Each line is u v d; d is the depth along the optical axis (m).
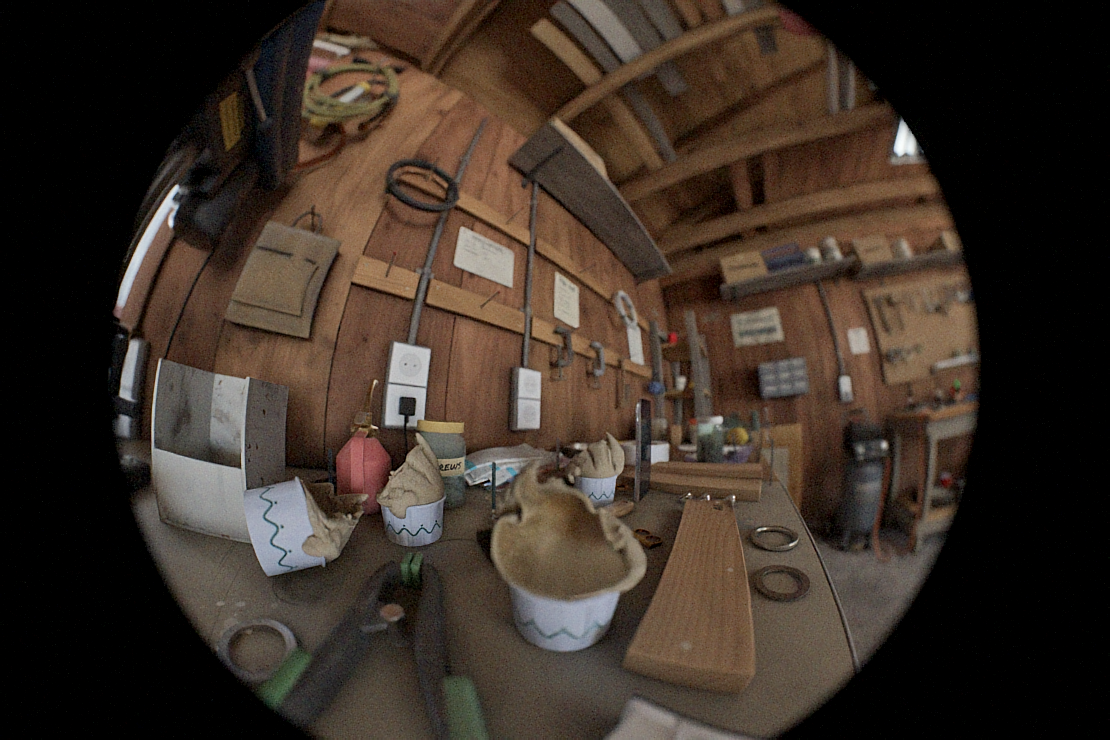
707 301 1.905
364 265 0.397
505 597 0.121
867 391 0.747
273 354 0.266
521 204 0.826
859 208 0.615
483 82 0.689
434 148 0.544
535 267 0.835
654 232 1.834
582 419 0.919
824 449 0.974
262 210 0.213
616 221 1.113
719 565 0.110
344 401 0.368
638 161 1.286
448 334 0.563
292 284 0.243
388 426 0.405
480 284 0.650
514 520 0.117
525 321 0.744
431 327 0.531
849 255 0.810
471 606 0.107
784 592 0.066
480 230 0.667
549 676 0.056
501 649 0.073
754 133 0.652
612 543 0.101
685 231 1.718
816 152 0.512
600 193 0.935
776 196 1.032
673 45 0.327
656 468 0.486
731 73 0.497
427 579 0.106
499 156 0.766
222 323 0.179
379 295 0.440
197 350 0.135
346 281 0.383
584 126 1.033
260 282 0.197
